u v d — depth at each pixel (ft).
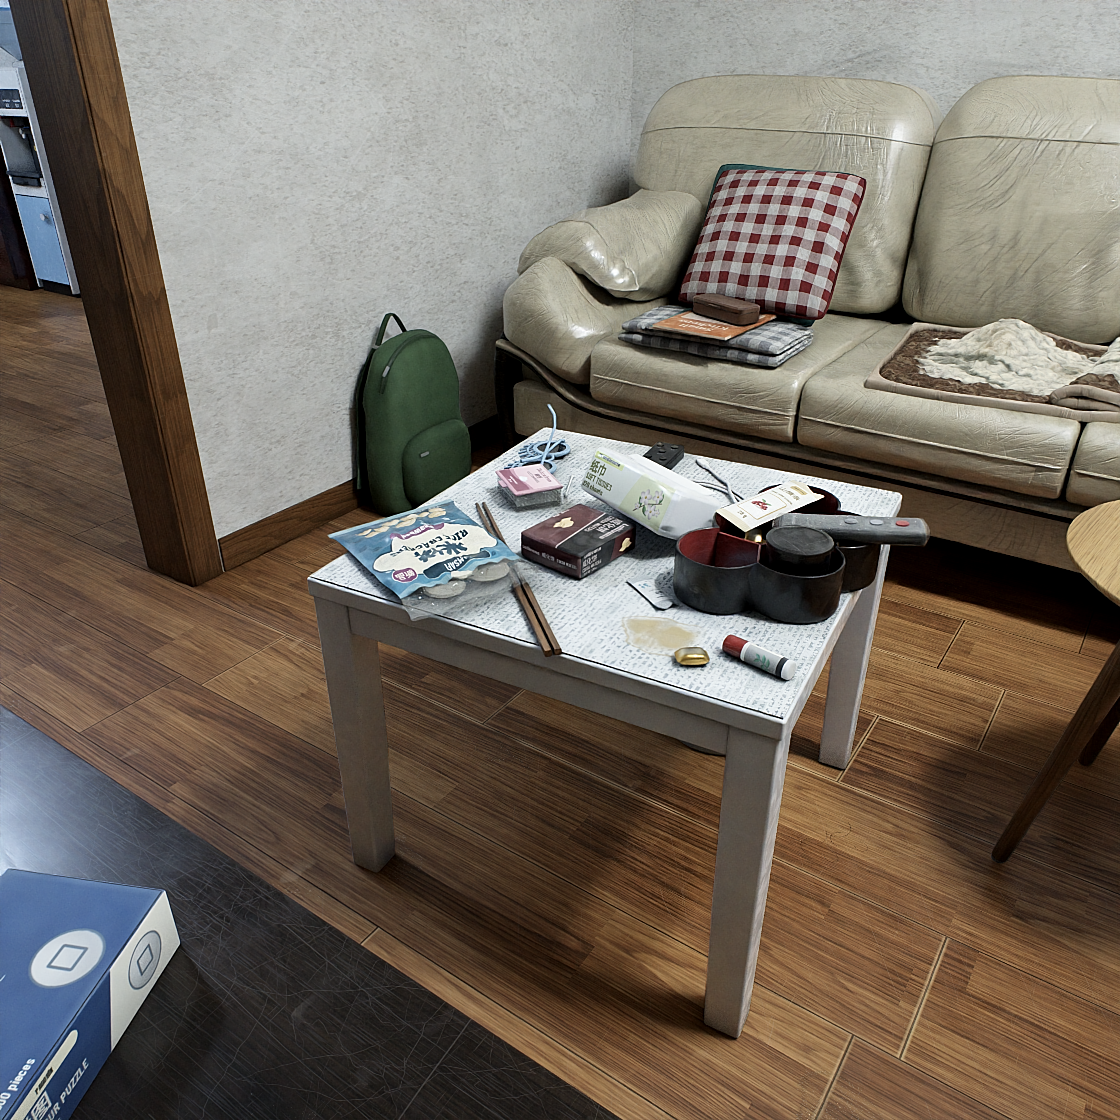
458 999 3.508
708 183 7.531
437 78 6.880
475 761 4.705
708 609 3.139
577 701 3.033
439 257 7.412
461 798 4.468
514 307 6.930
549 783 4.559
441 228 7.342
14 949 1.595
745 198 6.574
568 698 3.047
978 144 6.435
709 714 2.761
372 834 3.932
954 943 3.722
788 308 6.366
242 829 4.293
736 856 2.967
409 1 6.471
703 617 3.132
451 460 7.245
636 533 3.693
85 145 5.012
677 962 3.648
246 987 1.695
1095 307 6.273
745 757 2.778
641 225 7.197
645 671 2.855
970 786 4.528
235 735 4.896
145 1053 1.583
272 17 5.641
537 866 4.088
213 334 5.897
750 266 6.444
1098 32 6.799
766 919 3.830
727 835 2.947
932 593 6.173
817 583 3.010
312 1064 1.564
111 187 5.091
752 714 2.687
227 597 6.165
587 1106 1.499
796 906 3.888
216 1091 1.524
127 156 5.118
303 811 4.395
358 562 3.488
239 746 4.816
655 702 2.873
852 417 5.713
